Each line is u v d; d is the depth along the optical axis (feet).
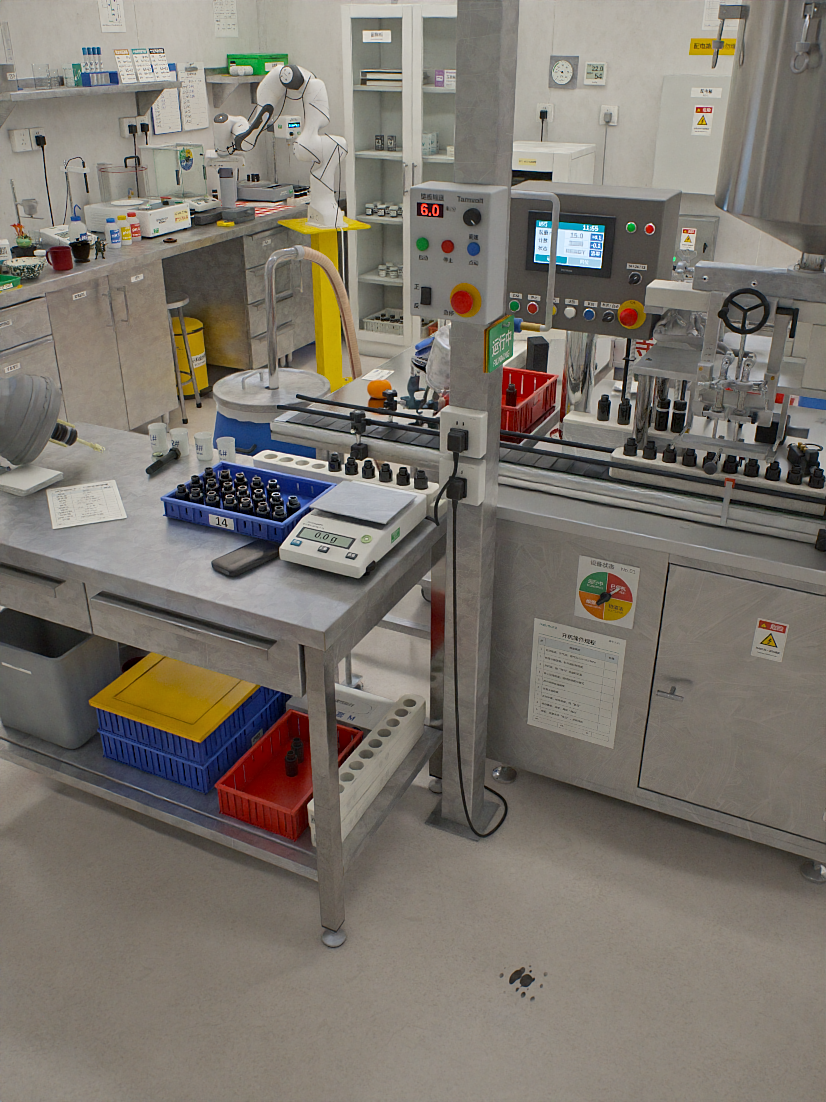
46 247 14.013
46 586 6.352
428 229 5.590
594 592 6.992
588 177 16.468
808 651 6.477
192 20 16.848
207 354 17.293
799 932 6.977
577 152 15.694
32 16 13.950
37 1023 6.342
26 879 7.408
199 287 16.760
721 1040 6.235
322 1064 6.091
